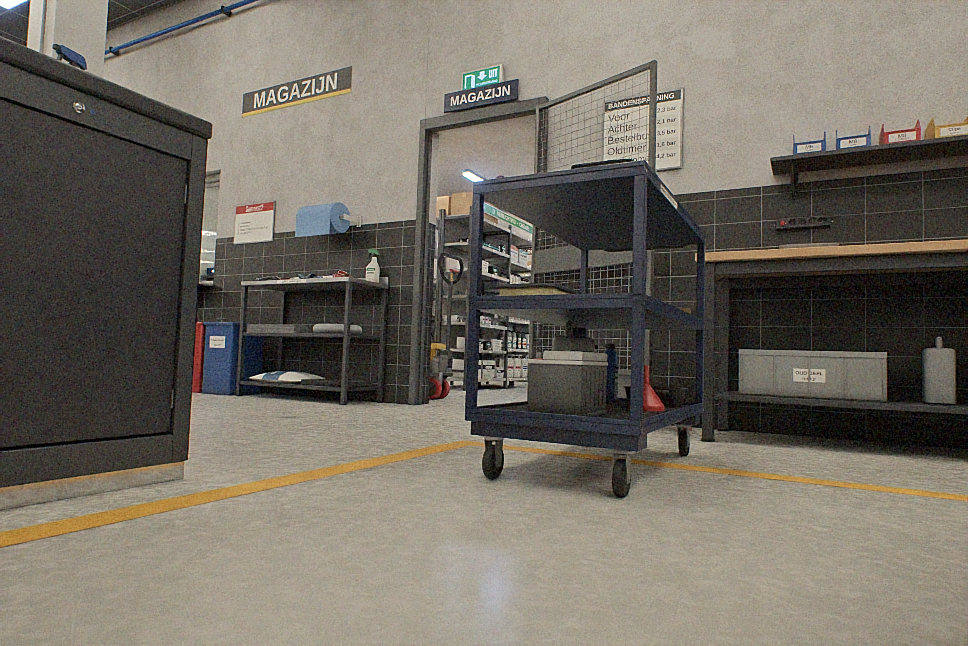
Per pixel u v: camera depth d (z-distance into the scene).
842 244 3.266
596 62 4.017
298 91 5.315
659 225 2.177
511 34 4.339
